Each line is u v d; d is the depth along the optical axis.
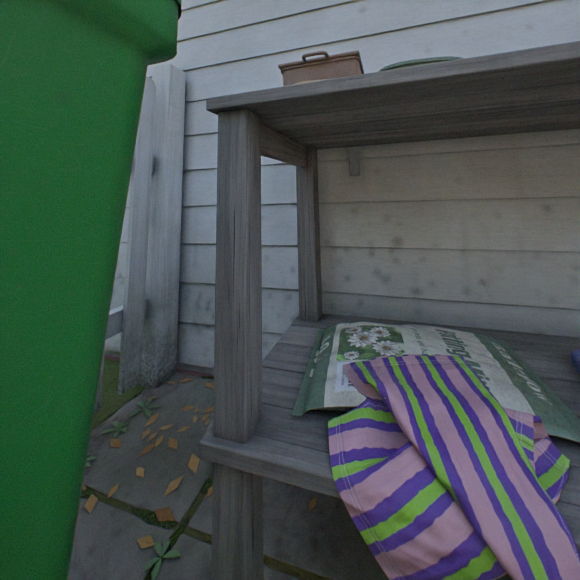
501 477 0.338
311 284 0.835
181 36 1.216
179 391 0.907
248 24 1.121
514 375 0.500
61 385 0.182
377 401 0.448
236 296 0.449
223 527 0.412
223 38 1.154
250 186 0.483
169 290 1.001
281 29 1.077
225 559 0.405
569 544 0.289
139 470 0.641
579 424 0.426
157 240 0.996
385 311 0.851
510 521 0.304
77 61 0.190
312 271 0.838
